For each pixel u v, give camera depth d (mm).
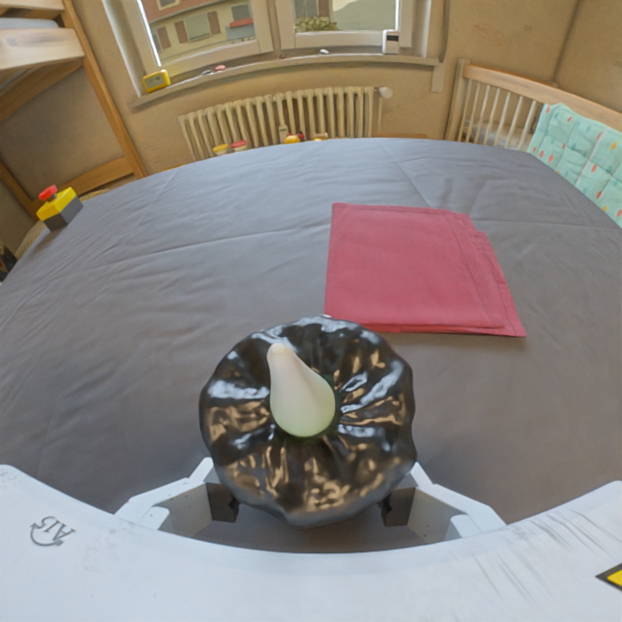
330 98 867
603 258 196
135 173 1033
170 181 379
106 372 171
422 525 61
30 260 318
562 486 94
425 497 62
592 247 208
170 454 133
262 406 56
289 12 650
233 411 55
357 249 216
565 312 163
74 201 379
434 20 619
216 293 208
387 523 67
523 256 205
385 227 232
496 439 121
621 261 191
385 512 69
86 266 264
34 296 248
